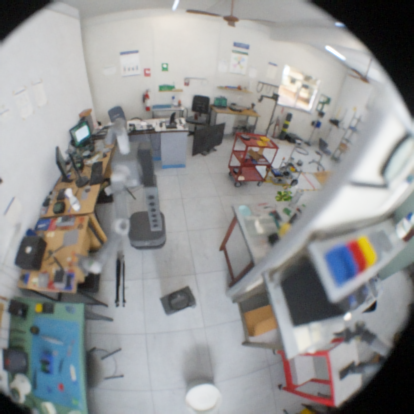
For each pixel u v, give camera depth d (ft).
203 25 6.954
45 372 1.767
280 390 3.215
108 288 5.544
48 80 3.949
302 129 14.108
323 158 13.082
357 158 1.084
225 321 4.980
